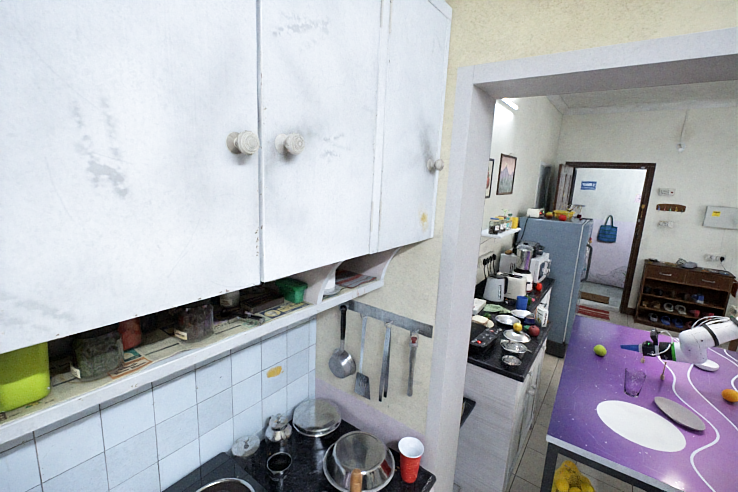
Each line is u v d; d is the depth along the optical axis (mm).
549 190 5169
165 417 909
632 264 4837
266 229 508
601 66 715
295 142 484
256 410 1159
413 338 1039
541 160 4366
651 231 4672
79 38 314
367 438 1145
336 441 1128
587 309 5047
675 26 643
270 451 1092
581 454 1442
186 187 411
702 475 1334
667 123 4441
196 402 975
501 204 3199
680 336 1807
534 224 3586
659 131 4496
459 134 910
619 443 1478
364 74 640
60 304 332
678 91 3859
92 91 327
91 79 325
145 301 393
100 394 512
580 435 1514
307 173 559
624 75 749
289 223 543
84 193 334
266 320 763
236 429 1103
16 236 300
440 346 1024
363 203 698
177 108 390
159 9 362
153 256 393
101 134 338
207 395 1000
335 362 1214
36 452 703
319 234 604
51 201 316
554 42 760
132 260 376
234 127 449
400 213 823
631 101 4418
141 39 353
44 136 305
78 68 317
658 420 1637
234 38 431
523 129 3433
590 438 1499
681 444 1490
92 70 325
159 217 392
